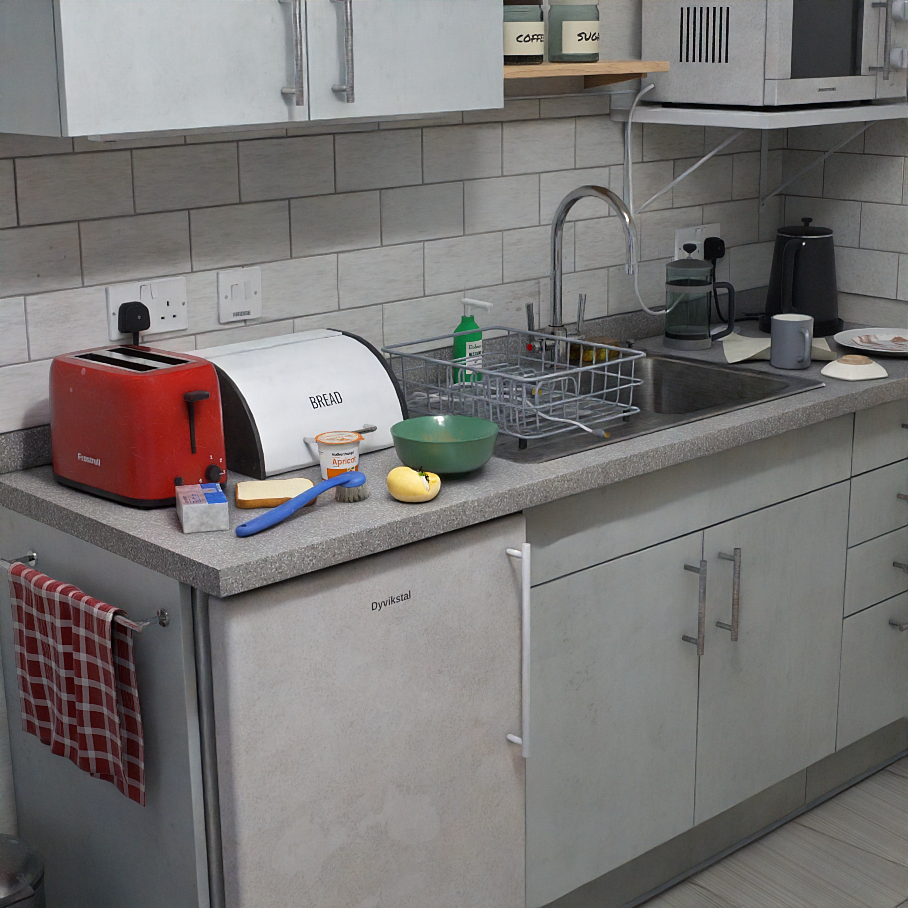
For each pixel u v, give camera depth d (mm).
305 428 2490
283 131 2735
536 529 2496
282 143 2738
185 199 2628
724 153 3547
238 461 2468
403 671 2329
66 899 2555
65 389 2357
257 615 2126
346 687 2258
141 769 2234
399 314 2988
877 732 3456
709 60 3142
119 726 2196
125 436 2278
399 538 2247
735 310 3664
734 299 3363
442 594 2354
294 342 2629
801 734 3127
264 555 2097
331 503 2318
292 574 2128
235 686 2125
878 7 3219
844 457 3049
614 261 3365
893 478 3184
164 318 2635
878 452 3128
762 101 3072
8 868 2345
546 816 2642
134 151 2547
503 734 2502
